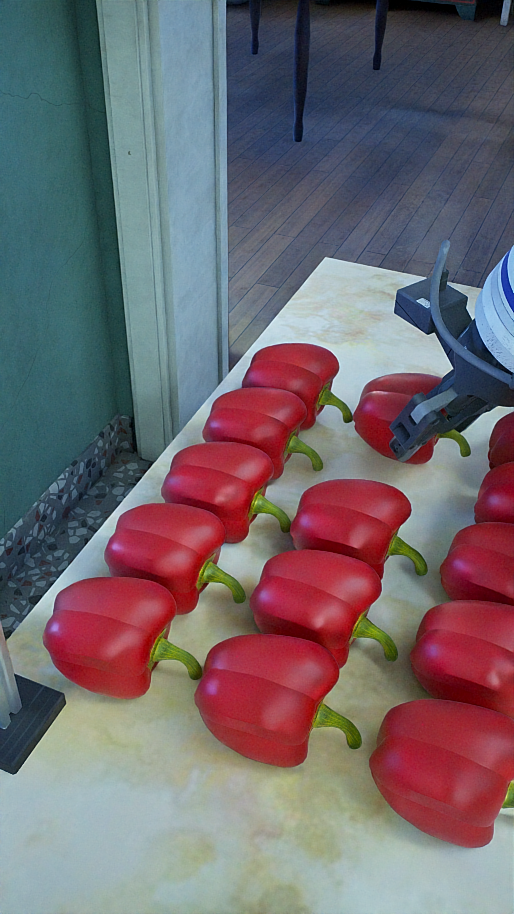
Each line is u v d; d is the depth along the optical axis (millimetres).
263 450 745
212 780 555
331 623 582
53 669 620
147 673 584
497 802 489
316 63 4340
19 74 1312
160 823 533
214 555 652
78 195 1540
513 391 647
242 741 540
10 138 1329
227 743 550
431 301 663
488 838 502
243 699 529
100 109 1483
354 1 5394
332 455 811
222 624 653
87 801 543
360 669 623
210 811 539
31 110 1359
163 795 547
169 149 1490
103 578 594
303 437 832
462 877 510
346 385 900
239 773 559
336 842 525
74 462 1765
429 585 687
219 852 519
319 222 2897
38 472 1651
